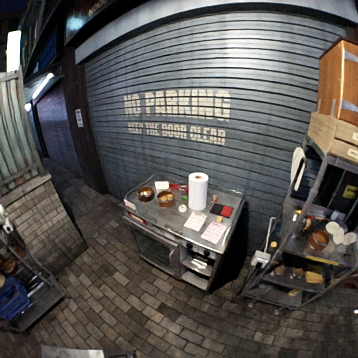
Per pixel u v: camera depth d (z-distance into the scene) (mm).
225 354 684
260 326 855
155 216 1007
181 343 810
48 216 1144
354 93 235
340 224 673
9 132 713
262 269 902
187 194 1213
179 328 937
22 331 430
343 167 361
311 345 494
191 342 818
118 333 844
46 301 842
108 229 1969
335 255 526
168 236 968
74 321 837
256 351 650
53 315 808
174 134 1365
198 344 796
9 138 738
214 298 1184
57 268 1256
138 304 1130
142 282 1344
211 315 1036
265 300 974
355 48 144
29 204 949
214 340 818
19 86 624
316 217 795
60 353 284
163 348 765
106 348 687
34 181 993
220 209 1046
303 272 771
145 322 977
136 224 1096
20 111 756
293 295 885
